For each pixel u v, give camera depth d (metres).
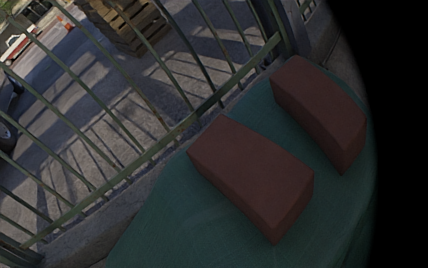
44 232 1.154
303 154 0.202
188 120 0.802
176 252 0.361
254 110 0.309
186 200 0.358
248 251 0.231
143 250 0.475
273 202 0.189
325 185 0.154
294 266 0.161
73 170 0.951
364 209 0.072
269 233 0.194
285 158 0.192
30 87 0.759
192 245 0.316
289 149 0.228
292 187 0.171
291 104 0.216
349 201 0.105
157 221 0.432
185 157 0.399
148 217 0.460
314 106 0.160
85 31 0.646
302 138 0.209
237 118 0.337
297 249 0.167
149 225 0.458
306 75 0.177
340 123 0.113
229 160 0.268
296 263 0.160
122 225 1.023
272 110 0.276
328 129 0.135
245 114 0.323
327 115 0.137
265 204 0.197
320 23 0.338
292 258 0.168
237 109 0.342
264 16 0.600
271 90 0.287
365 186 0.074
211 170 0.288
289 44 0.509
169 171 0.415
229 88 0.706
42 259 1.276
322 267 0.122
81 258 1.161
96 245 1.102
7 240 1.188
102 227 1.083
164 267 0.395
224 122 0.302
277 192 0.188
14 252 1.219
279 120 0.258
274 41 0.541
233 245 0.254
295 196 0.164
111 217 1.074
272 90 0.260
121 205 1.066
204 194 0.336
